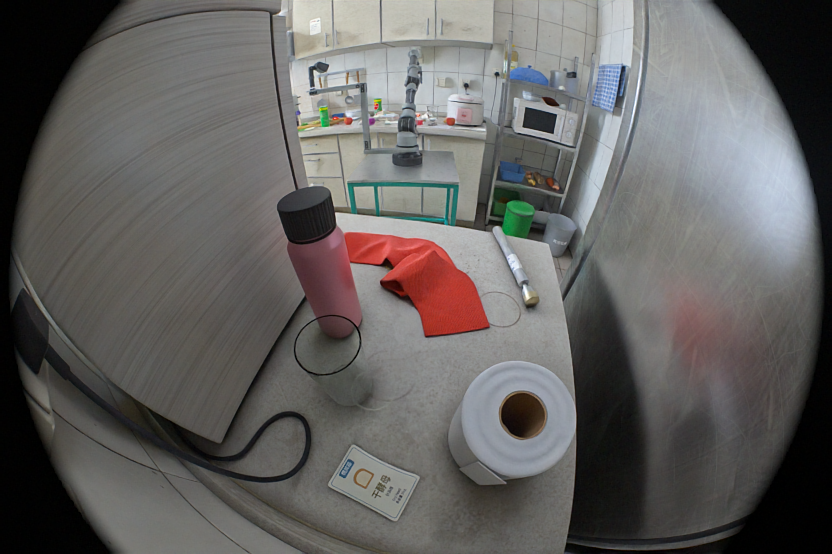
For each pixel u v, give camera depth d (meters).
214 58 0.110
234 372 0.236
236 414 0.248
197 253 0.174
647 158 0.228
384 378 0.305
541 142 1.437
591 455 0.255
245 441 0.224
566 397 0.185
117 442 0.064
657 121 0.185
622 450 0.195
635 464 0.159
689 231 0.159
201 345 0.187
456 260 0.469
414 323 0.367
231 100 0.156
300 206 0.214
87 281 0.061
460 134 1.413
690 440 0.097
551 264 0.466
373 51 1.501
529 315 0.375
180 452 0.097
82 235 0.052
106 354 0.077
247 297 0.253
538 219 1.895
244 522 0.117
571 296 0.492
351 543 0.154
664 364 0.177
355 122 1.707
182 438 0.187
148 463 0.086
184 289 0.164
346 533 0.164
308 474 0.210
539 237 1.945
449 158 1.372
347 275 0.293
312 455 0.227
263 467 0.206
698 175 0.131
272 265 0.291
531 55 1.260
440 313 0.376
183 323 0.164
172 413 0.140
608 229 0.358
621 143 0.295
